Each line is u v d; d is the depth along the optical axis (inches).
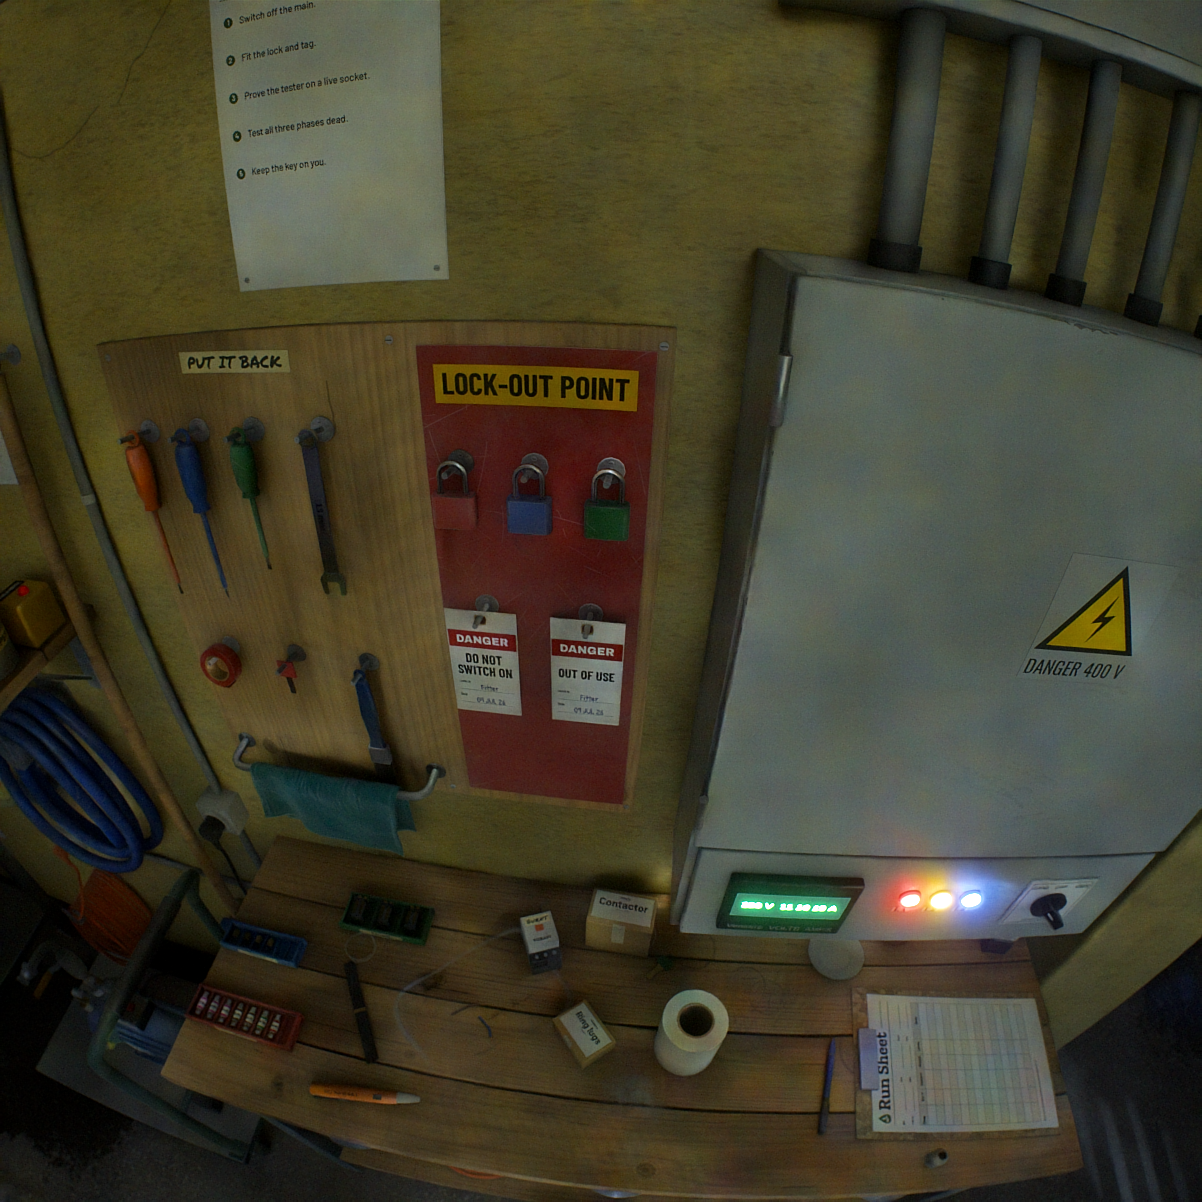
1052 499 15.27
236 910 44.32
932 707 19.83
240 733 34.65
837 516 16.55
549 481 23.56
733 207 17.99
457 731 31.89
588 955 35.53
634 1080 29.44
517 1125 27.37
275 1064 28.79
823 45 14.77
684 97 16.27
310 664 30.63
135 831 38.69
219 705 33.62
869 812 23.10
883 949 35.11
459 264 19.99
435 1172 43.16
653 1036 31.46
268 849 43.27
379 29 15.62
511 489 23.92
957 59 14.21
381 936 35.75
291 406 22.97
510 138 17.51
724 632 21.88
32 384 23.93
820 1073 29.24
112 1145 44.98
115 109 17.10
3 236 19.90
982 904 26.31
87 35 15.38
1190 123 12.06
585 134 17.24
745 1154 26.00
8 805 49.80
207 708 34.83
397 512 25.13
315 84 16.69
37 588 27.67
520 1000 33.11
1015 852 23.86
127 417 23.90
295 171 18.39
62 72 16.12
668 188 17.92
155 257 20.41
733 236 18.50
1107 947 31.10
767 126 16.43
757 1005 32.75
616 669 26.62
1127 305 16.04
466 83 16.60
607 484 21.21
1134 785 20.97
